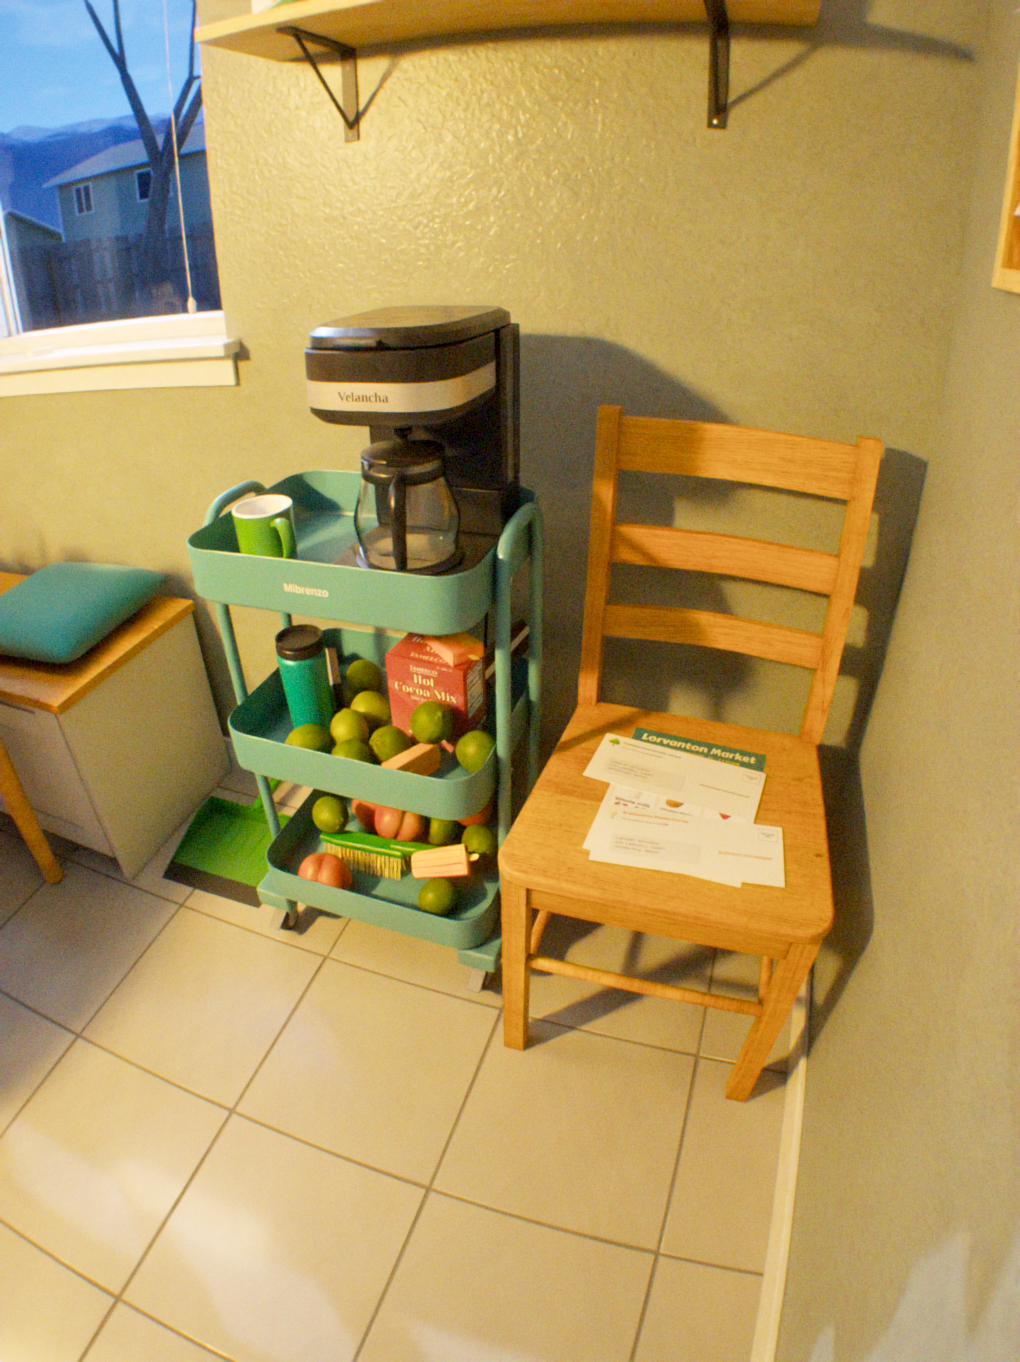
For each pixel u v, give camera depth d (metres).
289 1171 0.962
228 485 1.344
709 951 1.302
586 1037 1.164
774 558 1.010
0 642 1.254
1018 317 0.602
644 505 1.121
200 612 1.539
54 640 1.226
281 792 1.685
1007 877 0.506
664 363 0.998
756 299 0.911
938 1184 0.462
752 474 0.978
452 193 0.954
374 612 0.870
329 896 1.211
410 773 0.993
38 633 1.234
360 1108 1.056
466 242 0.988
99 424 1.363
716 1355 0.733
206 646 1.587
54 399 1.366
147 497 1.422
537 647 1.104
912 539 0.995
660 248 0.915
